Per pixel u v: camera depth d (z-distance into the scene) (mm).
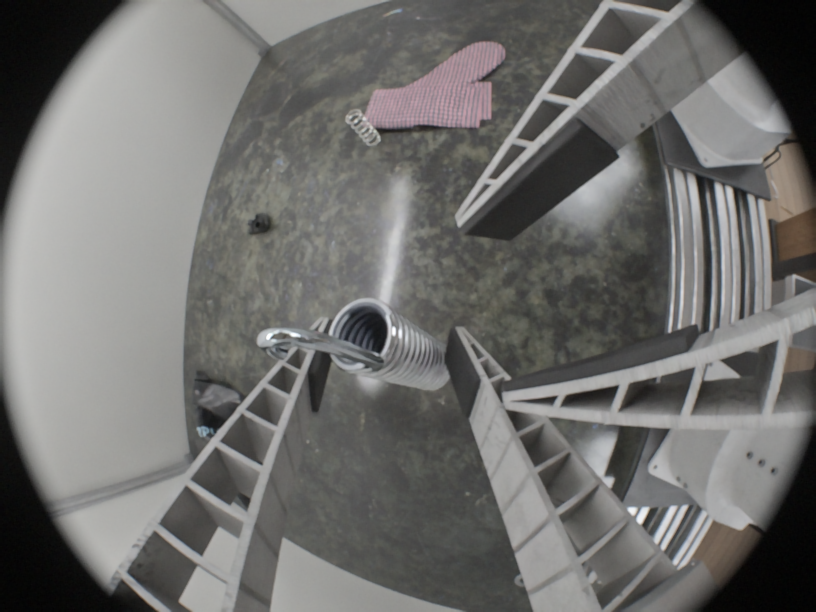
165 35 233
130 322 350
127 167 289
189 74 329
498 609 241
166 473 386
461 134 297
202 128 412
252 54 444
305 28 423
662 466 173
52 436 172
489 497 266
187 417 466
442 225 300
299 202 370
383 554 304
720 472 102
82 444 227
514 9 274
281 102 413
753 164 138
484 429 66
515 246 274
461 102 289
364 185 336
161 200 376
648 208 225
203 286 446
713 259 186
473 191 51
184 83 329
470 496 273
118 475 286
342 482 328
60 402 201
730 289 168
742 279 174
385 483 308
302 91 396
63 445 189
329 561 334
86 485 211
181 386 464
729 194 162
